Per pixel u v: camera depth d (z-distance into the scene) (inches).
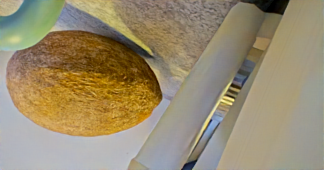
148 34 8.65
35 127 17.93
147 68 10.33
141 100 9.87
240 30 4.48
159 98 11.29
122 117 9.63
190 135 3.94
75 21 10.56
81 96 8.62
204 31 6.85
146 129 17.80
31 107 8.83
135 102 9.67
